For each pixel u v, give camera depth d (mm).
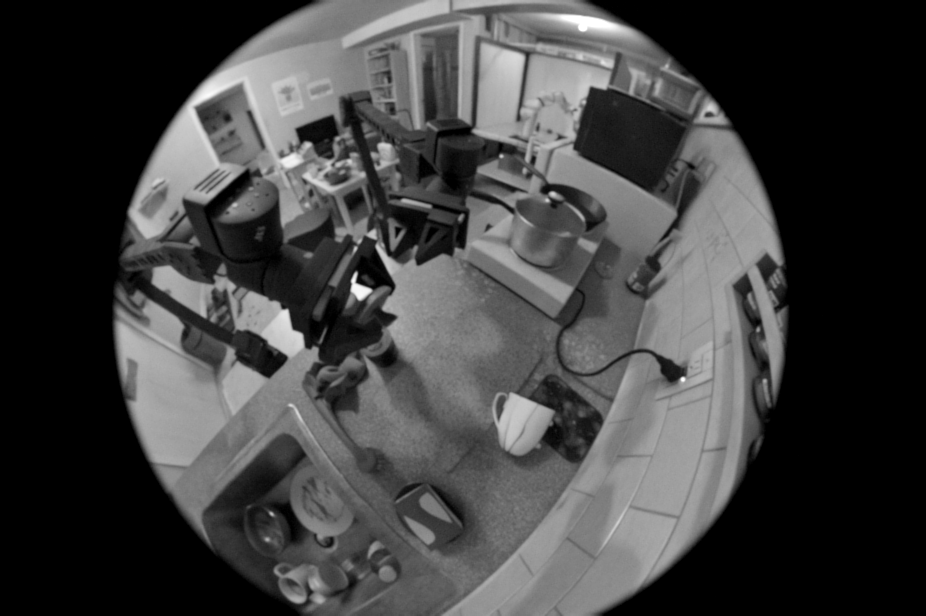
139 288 185
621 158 488
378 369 424
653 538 89
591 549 140
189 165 1350
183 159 1223
